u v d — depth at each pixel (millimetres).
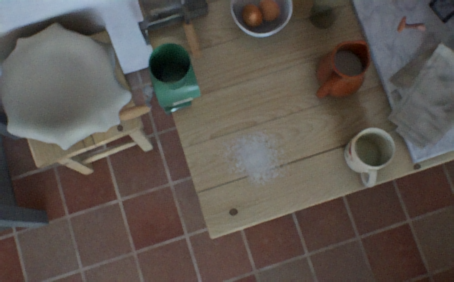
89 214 1843
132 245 1823
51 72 1349
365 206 1847
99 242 1824
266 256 1814
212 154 1073
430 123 1056
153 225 1835
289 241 1824
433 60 1082
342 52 1024
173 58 932
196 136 1081
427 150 1054
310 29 1126
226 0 1139
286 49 1117
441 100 1066
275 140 1079
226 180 1063
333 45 1119
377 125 1085
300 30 1126
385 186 1860
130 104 1455
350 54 1023
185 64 915
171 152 1885
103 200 1852
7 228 1659
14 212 1550
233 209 1052
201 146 1077
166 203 1850
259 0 1124
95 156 1731
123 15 1496
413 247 1819
